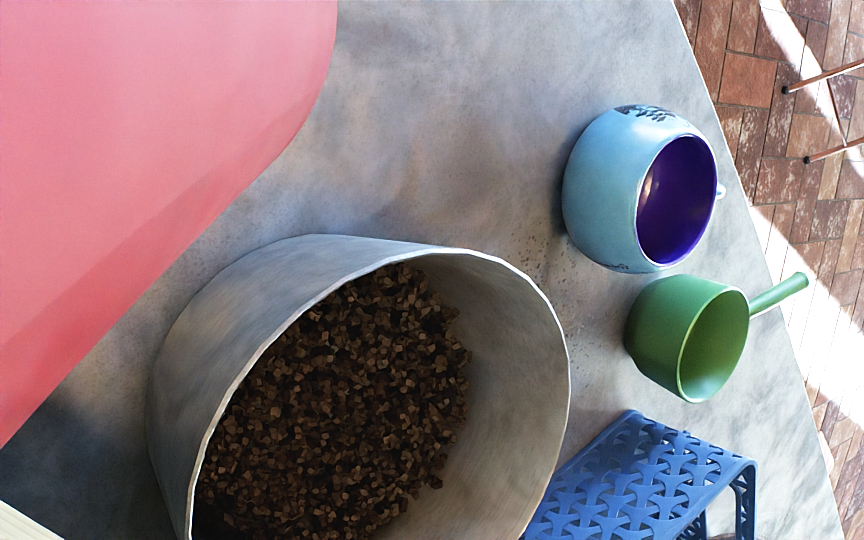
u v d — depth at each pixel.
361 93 0.436
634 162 0.500
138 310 0.396
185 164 0.053
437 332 0.494
